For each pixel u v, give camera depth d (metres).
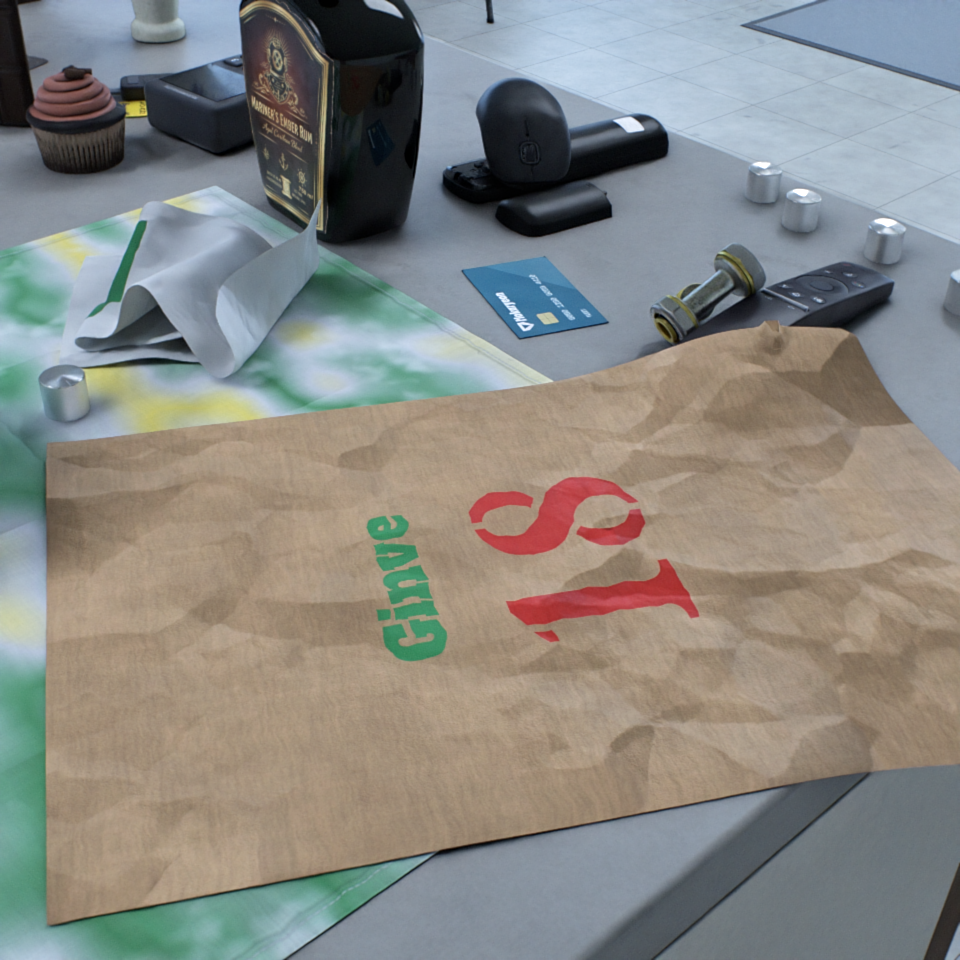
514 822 0.453
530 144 0.881
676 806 0.463
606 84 3.738
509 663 0.516
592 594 0.551
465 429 0.648
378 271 0.785
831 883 0.560
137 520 0.583
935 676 0.519
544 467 0.623
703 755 0.481
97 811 0.453
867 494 0.613
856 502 0.608
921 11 4.381
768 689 0.508
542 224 0.826
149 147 0.930
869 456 0.639
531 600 0.547
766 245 0.826
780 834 0.485
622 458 0.630
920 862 0.648
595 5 4.351
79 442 0.631
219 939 0.415
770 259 0.810
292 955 0.412
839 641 0.531
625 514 0.595
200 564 0.560
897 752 0.489
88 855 0.438
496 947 0.416
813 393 0.671
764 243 0.828
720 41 4.079
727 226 0.847
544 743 0.483
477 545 0.574
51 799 0.456
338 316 0.738
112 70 1.056
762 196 0.874
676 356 0.682
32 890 0.427
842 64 3.934
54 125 0.864
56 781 0.463
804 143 3.418
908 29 4.216
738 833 0.457
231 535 0.577
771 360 0.678
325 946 0.414
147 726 0.484
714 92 3.708
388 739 0.482
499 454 0.631
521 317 0.742
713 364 0.673
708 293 0.709
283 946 0.413
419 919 0.423
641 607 0.545
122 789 0.461
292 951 0.412
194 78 0.939
